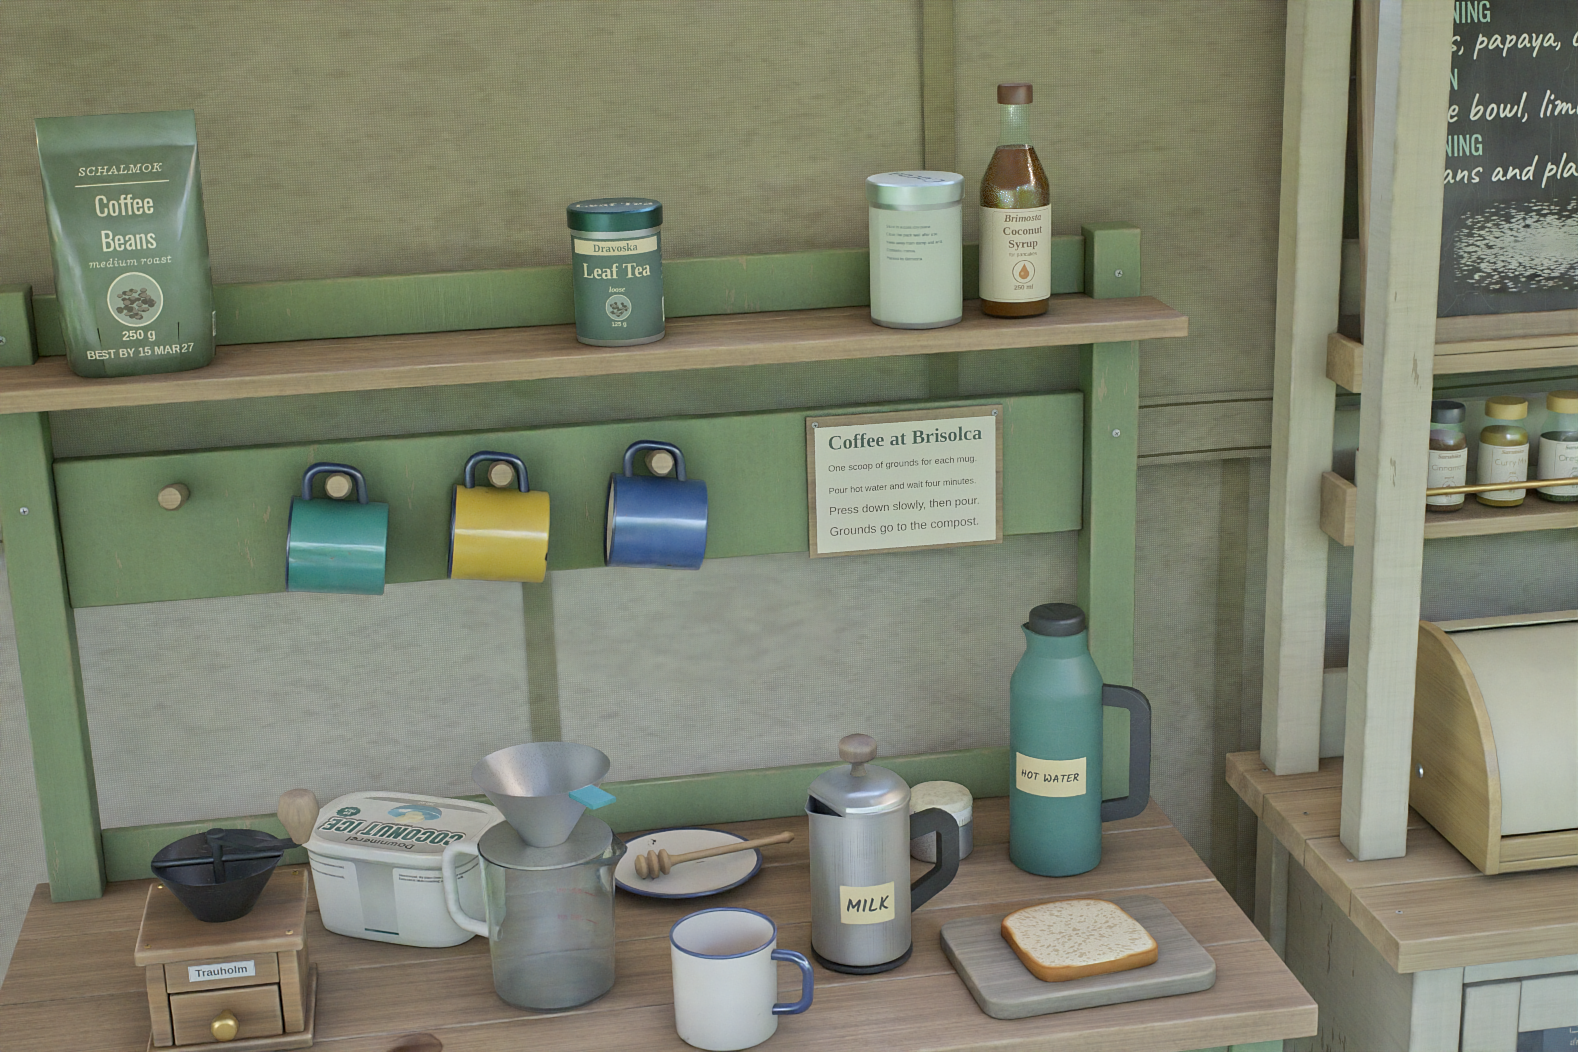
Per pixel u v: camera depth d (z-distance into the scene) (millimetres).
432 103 1981
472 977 1895
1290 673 2170
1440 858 2015
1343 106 2016
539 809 1783
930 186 1908
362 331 1978
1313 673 2174
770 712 2217
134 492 1981
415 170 1995
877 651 2218
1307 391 2089
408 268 2021
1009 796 2219
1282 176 2067
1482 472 2122
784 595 2185
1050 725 2001
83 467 1967
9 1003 1875
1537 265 2055
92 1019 1845
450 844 1875
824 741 2233
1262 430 2199
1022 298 1966
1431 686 2039
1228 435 2197
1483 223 2041
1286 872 2233
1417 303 1867
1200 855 2341
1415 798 2092
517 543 1965
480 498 1971
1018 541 2206
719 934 1826
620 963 1911
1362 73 2000
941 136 2062
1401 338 1874
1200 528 2239
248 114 1964
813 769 2175
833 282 2036
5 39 1909
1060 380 2149
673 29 1996
